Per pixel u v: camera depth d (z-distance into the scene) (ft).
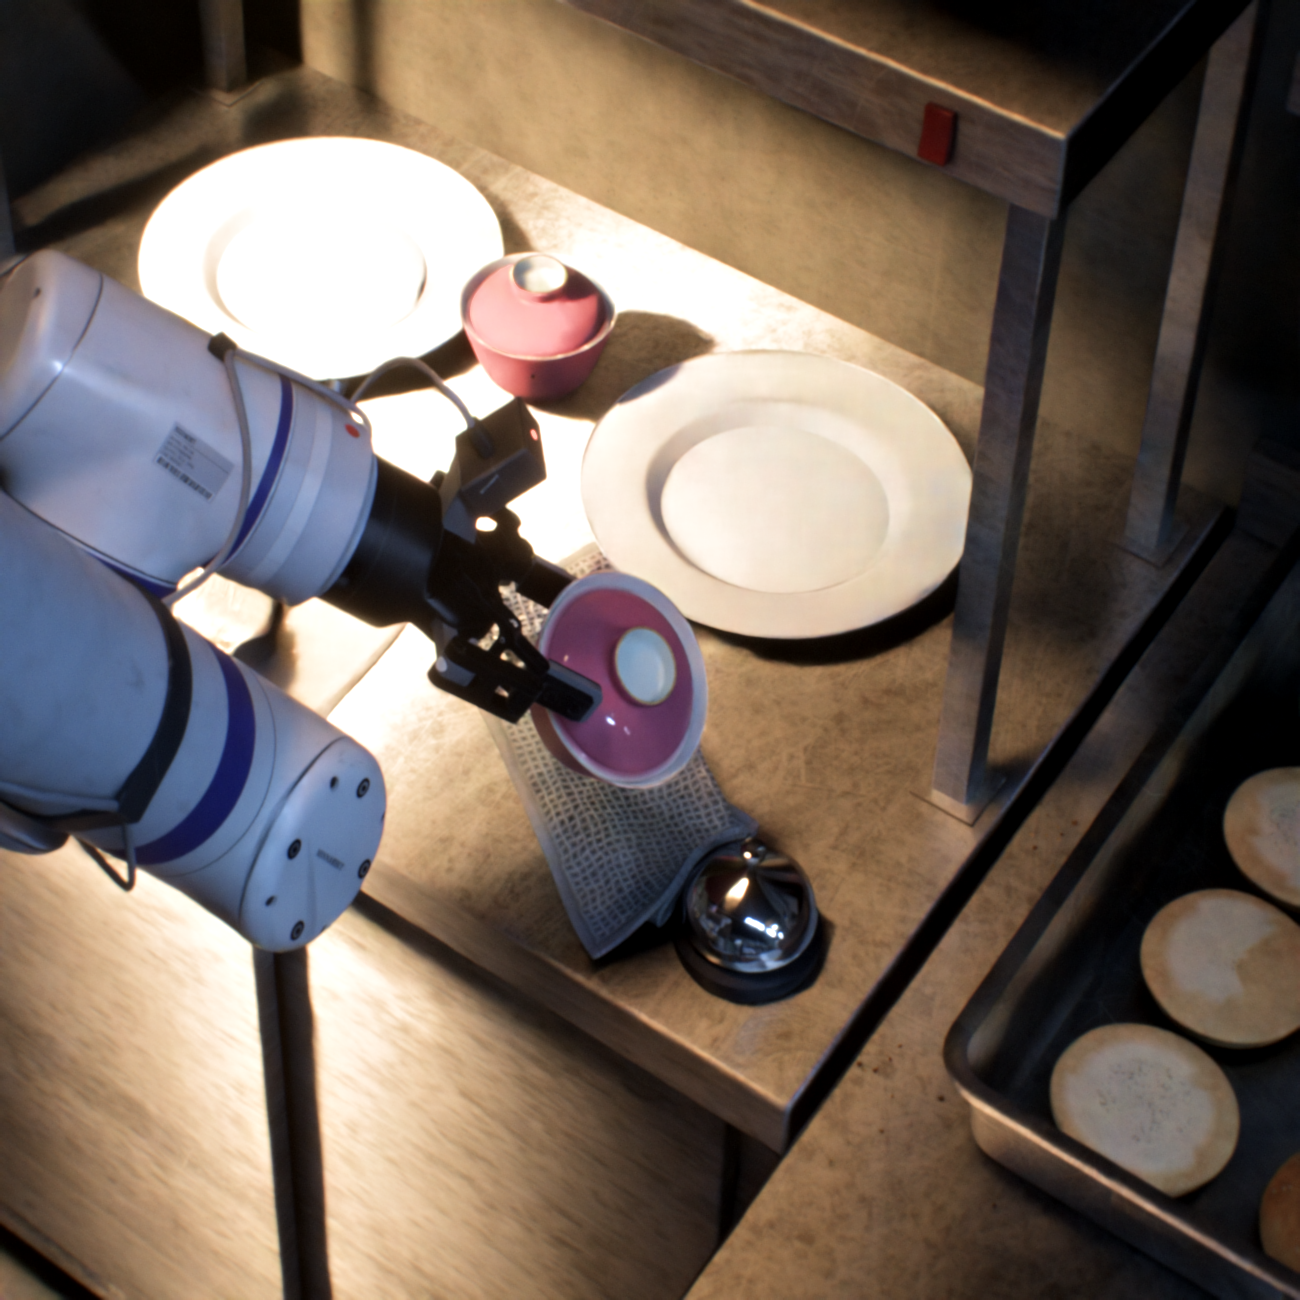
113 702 3.596
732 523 5.897
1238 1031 4.918
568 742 4.813
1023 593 5.809
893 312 6.359
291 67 7.114
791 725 5.514
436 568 4.657
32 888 6.367
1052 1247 4.670
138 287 6.444
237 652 5.598
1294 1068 4.947
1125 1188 4.494
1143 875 5.244
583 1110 5.566
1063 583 5.834
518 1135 5.770
